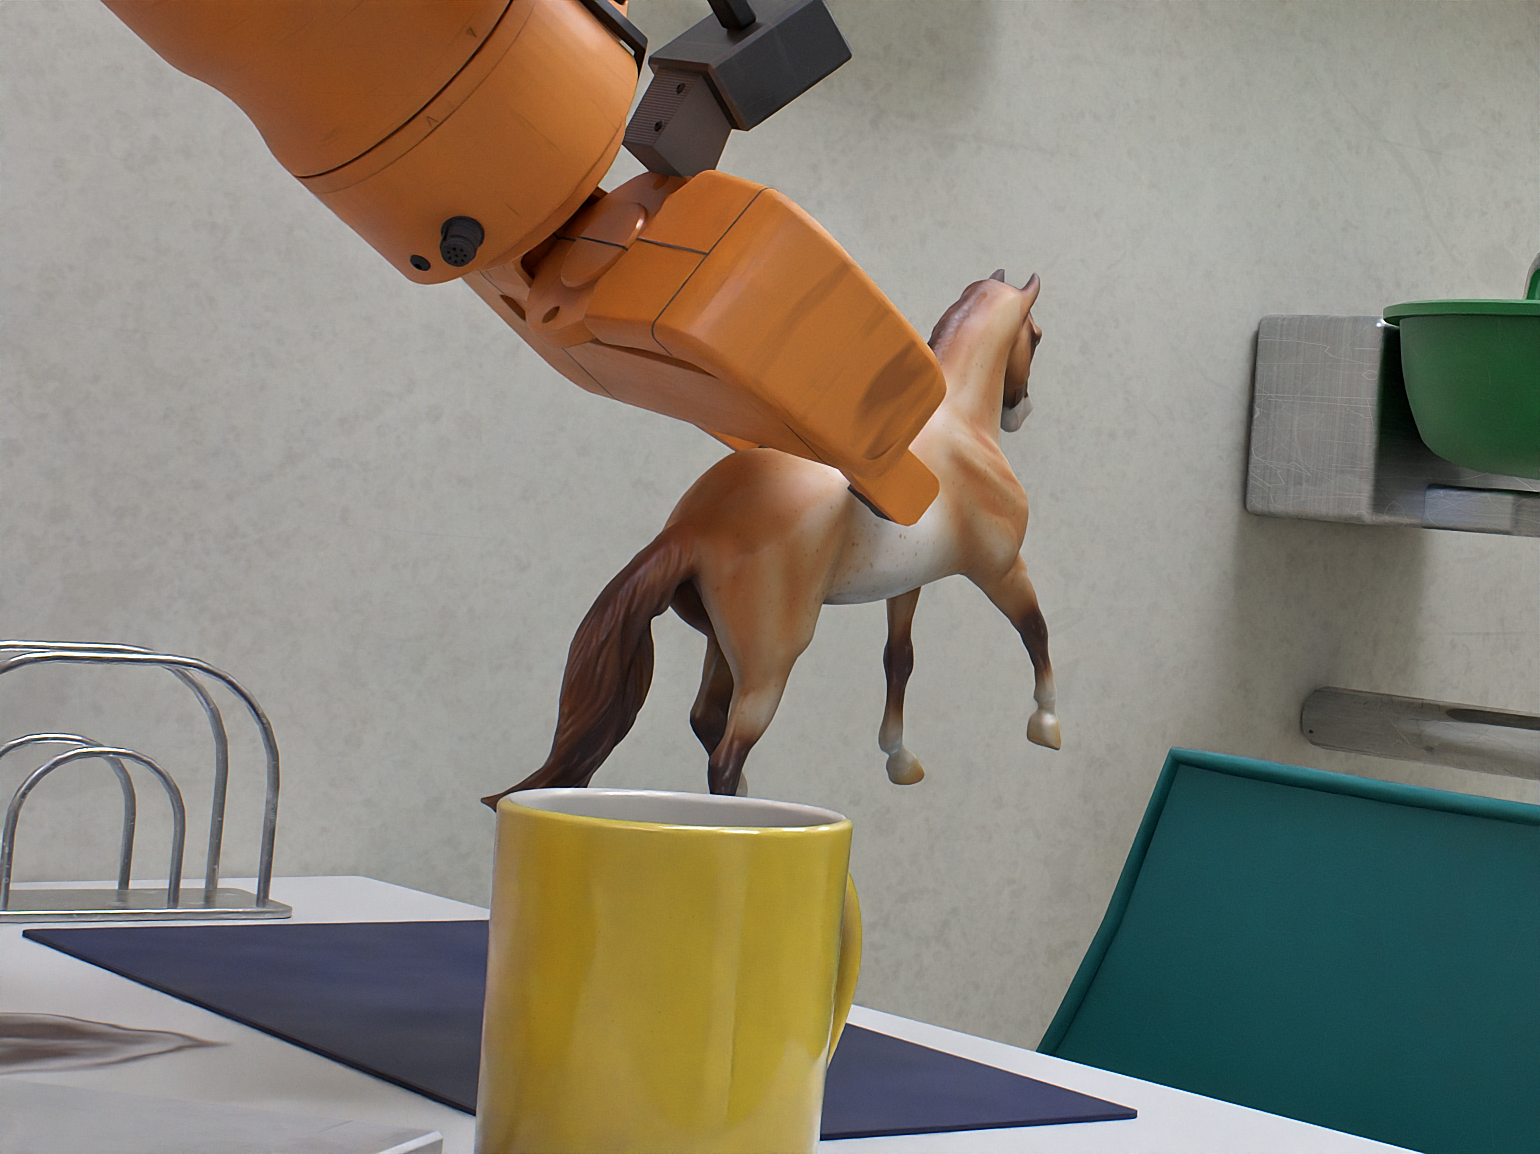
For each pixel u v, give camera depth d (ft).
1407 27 5.883
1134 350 5.456
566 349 3.397
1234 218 5.605
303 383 4.459
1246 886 4.490
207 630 4.370
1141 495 5.469
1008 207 5.275
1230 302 5.600
